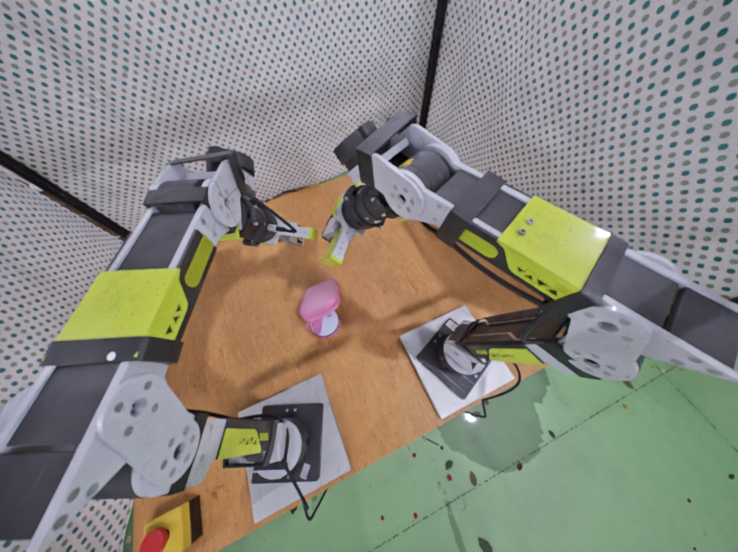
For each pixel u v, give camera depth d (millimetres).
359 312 669
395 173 229
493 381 562
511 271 212
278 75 601
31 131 506
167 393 186
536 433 1121
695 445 1082
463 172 240
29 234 520
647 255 186
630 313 164
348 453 520
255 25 517
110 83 493
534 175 581
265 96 629
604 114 416
